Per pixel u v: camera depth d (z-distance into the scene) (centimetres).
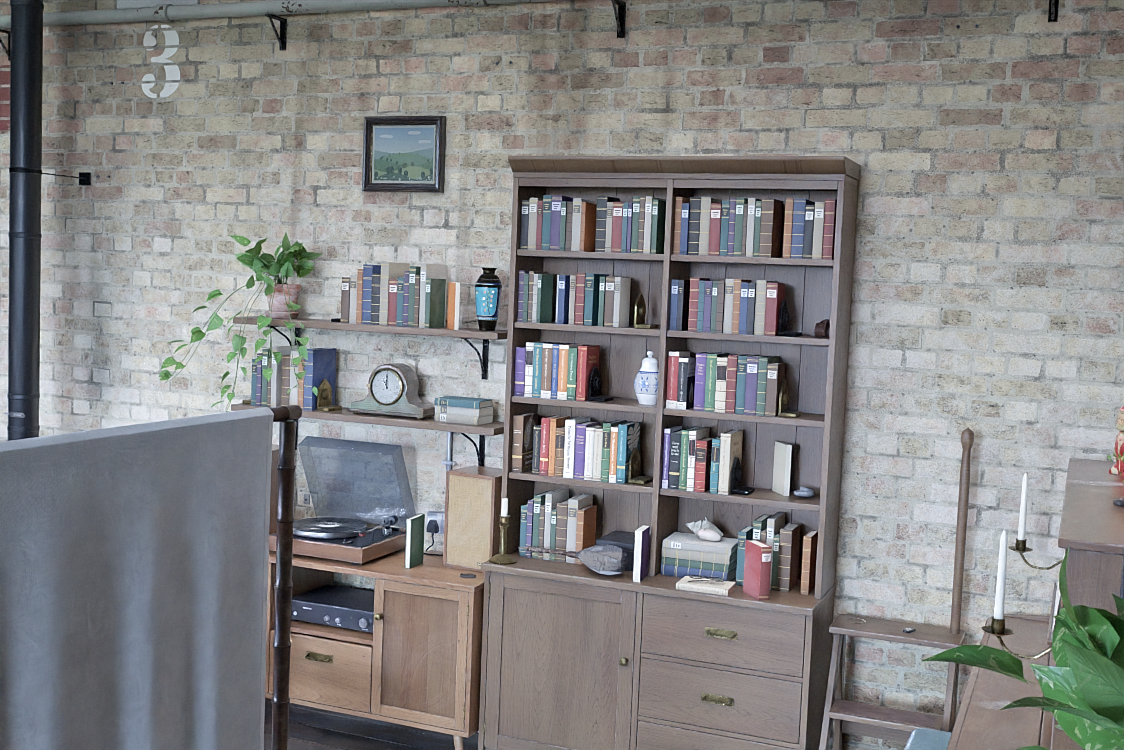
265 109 533.9
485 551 476.1
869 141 438.7
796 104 447.4
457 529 481.8
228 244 544.9
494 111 493.3
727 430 462.0
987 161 424.1
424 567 482.5
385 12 509.4
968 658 102.0
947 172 429.3
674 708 436.1
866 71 437.6
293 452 255.2
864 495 446.0
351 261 522.0
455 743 468.6
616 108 473.8
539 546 469.5
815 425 425.0
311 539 488.9
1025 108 418.4
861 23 437.7
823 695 444.1
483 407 485.1
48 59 577.6
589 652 448.2
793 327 450.6
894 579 443.3
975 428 430.2
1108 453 414.8
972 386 429.8
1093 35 409.6
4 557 188.3
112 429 208.3
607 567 441.8
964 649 103.2
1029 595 426.6
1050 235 417.8
